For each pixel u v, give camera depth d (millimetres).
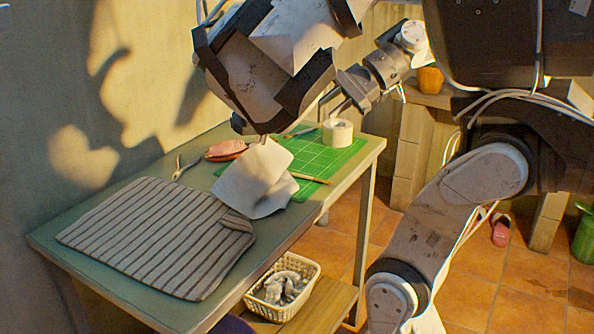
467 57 574
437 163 2303
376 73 968
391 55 957
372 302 863
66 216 876
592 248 1748
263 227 860
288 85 425
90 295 1021
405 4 2041
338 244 1968
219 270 737
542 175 614
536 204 2100
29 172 808
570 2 469
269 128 489
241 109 479
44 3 740
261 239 826
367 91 962
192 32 428
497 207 2221
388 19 2116
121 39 928
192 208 905
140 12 952
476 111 634
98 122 934
